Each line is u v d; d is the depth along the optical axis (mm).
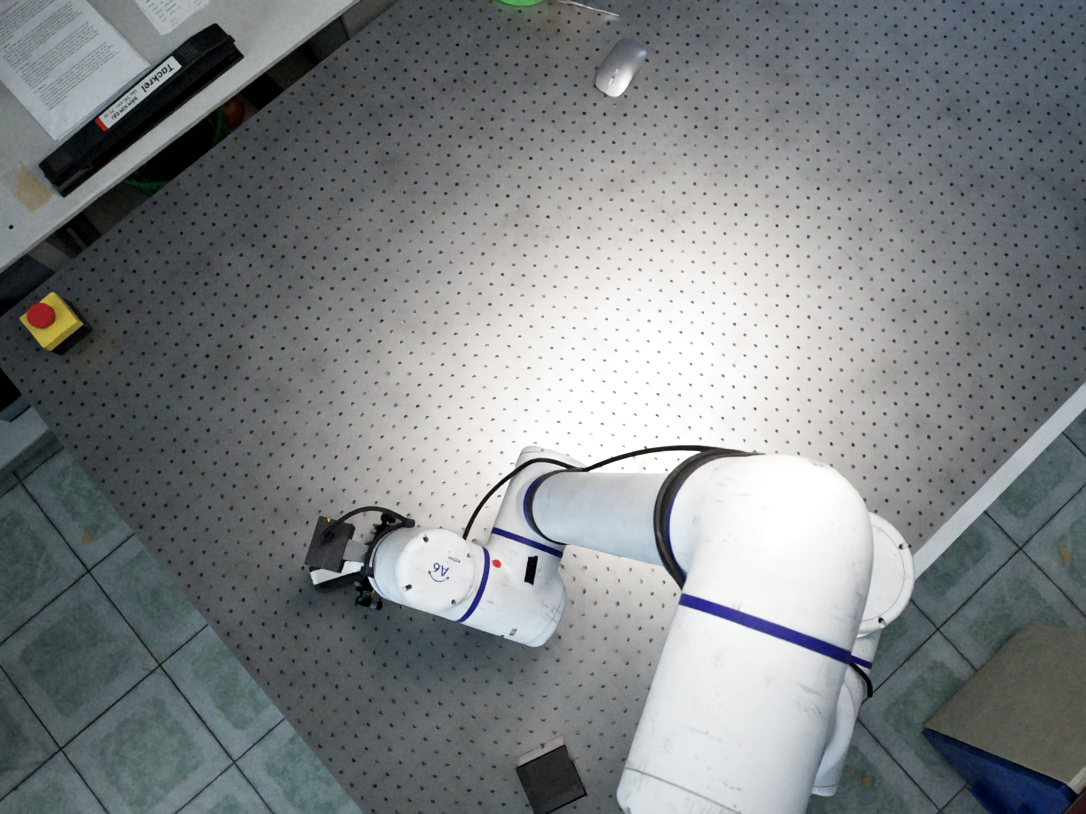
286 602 1364
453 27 1552
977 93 1530
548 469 1115
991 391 1429
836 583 555
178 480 1399
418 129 1514
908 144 1516
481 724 1330
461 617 1079
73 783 2073
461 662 1347
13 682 2116
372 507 1120
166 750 2088
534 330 1447
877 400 1426
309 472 1402
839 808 2067
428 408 1422
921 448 1411
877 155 1507
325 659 1348
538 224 1482
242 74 1543
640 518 757
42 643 2134
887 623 1085
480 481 1400
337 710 1334
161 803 2065
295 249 1473
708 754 537
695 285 1462
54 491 2204
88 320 1449
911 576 1094
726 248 1475
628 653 1351
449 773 1317
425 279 1463
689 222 1483
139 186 1852
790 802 539
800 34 1551
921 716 2106
